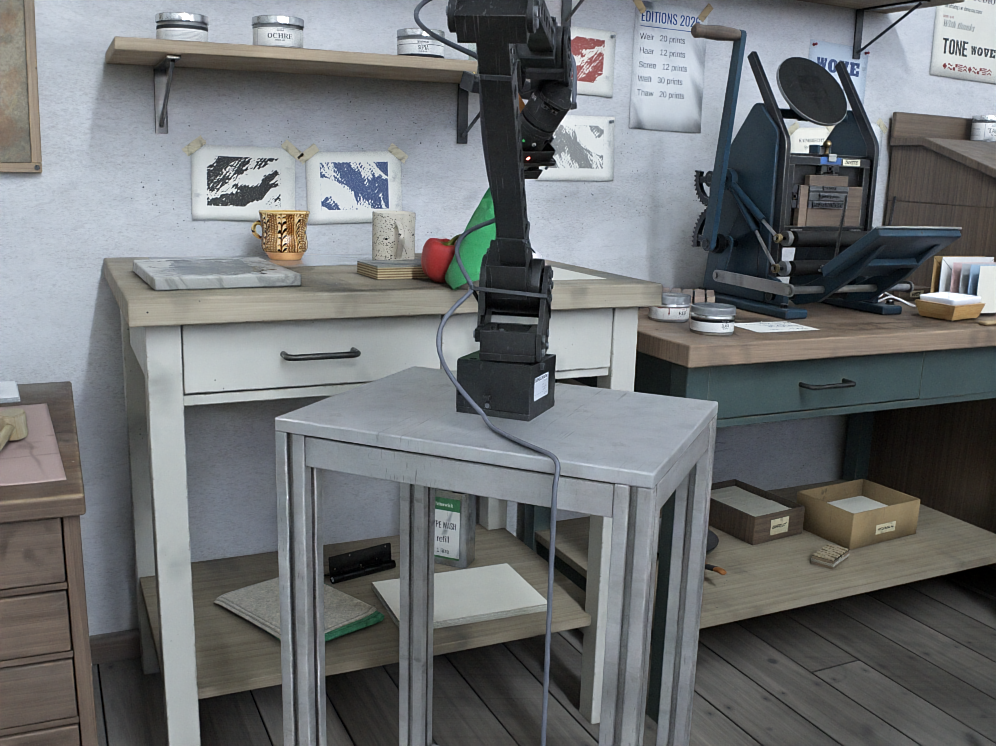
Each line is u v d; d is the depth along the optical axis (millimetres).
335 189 2050
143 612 1962
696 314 1777
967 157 2423
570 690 1989
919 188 2583
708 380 1735
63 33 1776
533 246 2276
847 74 2172
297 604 1166
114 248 1892
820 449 2798
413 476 1070
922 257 1946
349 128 2039
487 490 1036
